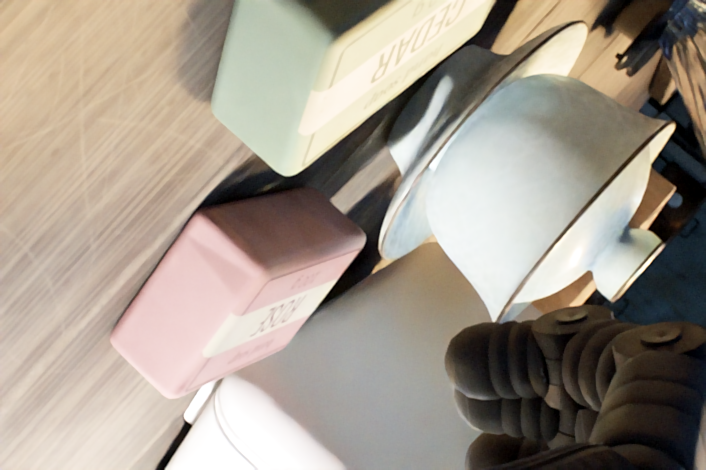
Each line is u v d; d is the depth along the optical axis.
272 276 0.342
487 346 0.164
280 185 0.392
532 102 0.418
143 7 0.241
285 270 0.350
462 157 0.420
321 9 0.256
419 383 0.489
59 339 0.333
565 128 0.411
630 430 0.123
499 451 0.189
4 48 0.211
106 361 0.378
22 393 0.339
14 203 0.256
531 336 0.162
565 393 0.159
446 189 0.425
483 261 0.422
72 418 0.391
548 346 0.159
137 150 0.287
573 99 0.420
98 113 0.258
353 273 0.576
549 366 0.160
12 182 0.249
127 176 0.293
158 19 0.249
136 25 0.244
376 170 0.475
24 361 0.323
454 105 0.419
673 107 5.899
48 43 0.222
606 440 0.124
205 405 0.491
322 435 0.439
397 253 0.466
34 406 0.354
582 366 0.153
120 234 0.315
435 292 0.545
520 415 0.178
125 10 0.236
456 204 0.422
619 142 0.408
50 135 0.248
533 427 0.178
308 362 0.462
